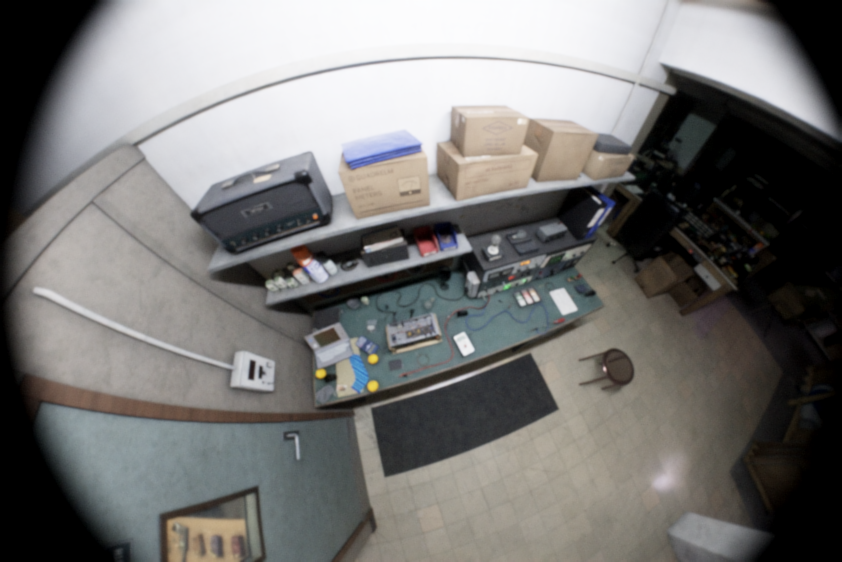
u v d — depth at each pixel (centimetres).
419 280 162.7
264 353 92.4
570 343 208.9
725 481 96.8
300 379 116.2
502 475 142.5
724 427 127.7
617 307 231.1
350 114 63.6
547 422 165.2
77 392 17.6
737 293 226.8
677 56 55.3
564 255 136.2
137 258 40.3
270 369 86.2
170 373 43.4
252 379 72.7
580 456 144.2
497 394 183.4
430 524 121.8
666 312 220.9
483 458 151.7
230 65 38.6
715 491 95.1
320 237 71.3
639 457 134.1
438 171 88.4
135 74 26.5
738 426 123.1
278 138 60.9
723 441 120.0
